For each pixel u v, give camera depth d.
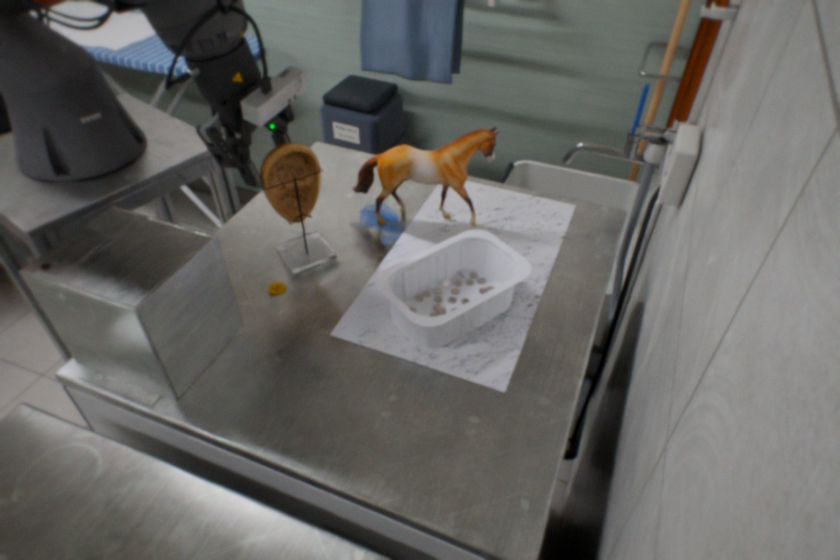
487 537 0.559
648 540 0.391
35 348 2.123
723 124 0.602
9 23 1.021
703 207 0.569
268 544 0.554
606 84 1.804
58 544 0.555
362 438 0.638
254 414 0.661
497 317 0.774
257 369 0.709
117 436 0.757
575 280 0.831
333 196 0.987
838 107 0.259
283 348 0.734
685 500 0.324
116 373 0.688
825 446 0.179
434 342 0.723
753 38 0.575
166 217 1.633
